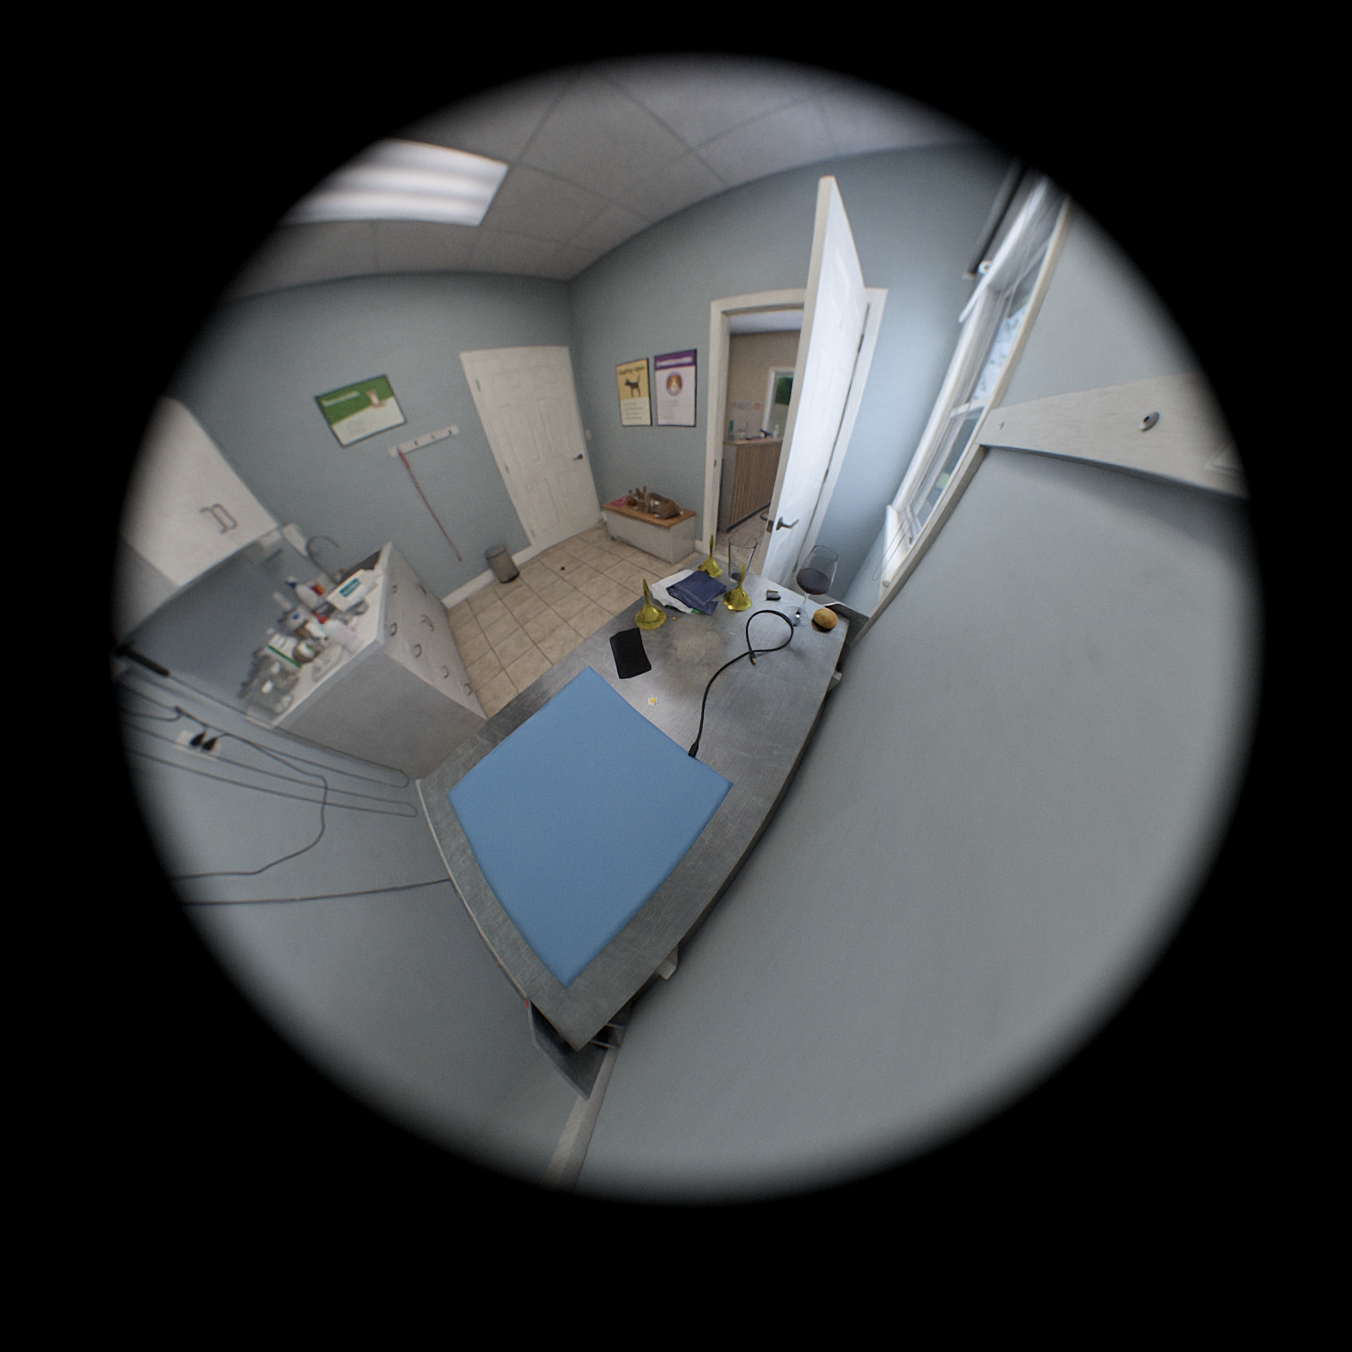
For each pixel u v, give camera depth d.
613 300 1.114
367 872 0.323
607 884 0.274
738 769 0.409
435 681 0.883
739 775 0.401
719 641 0.613
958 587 0.255
